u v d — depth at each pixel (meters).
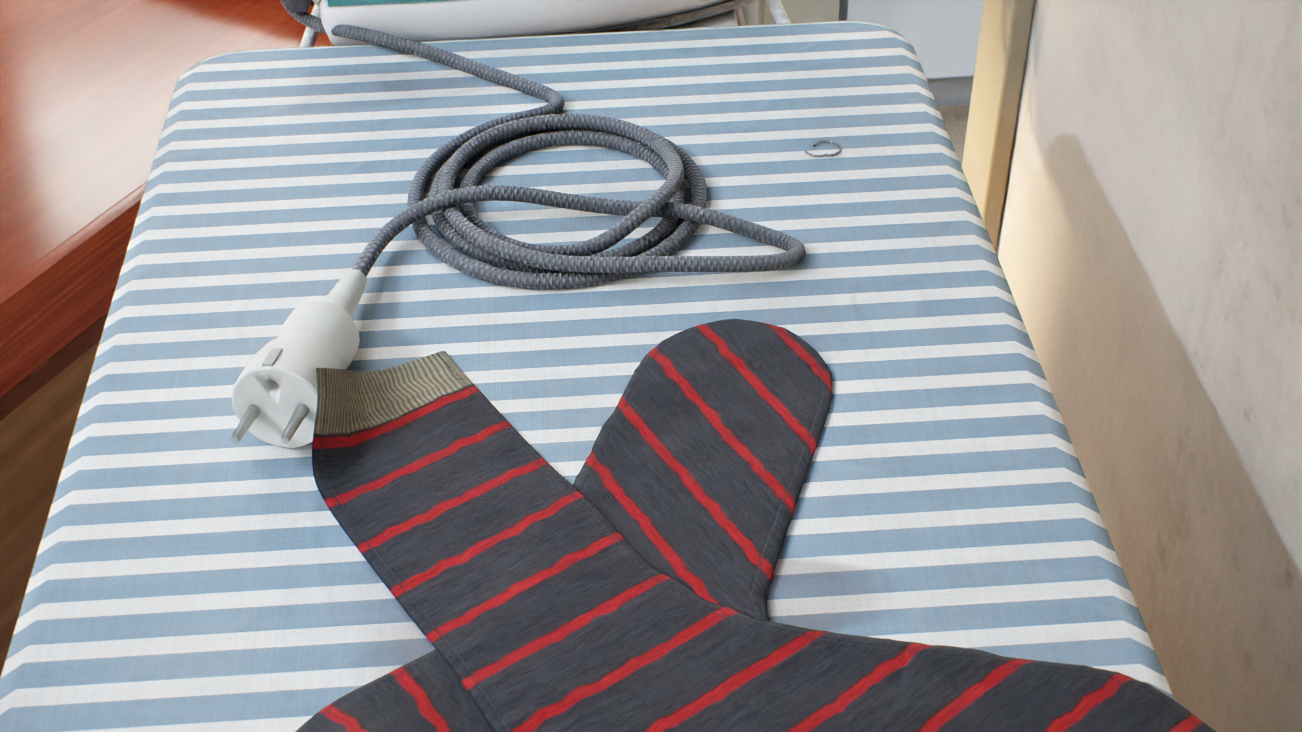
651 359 0.630
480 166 0.729
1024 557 0.549
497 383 0.624
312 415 0.585
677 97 0.784
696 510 0.565
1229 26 0.714
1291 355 0.670
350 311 0.637
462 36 0.844
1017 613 0.530
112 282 0.995
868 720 0.495
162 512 0.575
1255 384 0.707
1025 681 0.506
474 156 0.743
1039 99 1.001
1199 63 0.749
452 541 0.557
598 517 0.561
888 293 0.662
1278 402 0.685
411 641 0.527
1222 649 0.761
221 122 0.775
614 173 0.734
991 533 0.558
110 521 0.572
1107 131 0.880
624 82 0.796
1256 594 0.719
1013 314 0.653
